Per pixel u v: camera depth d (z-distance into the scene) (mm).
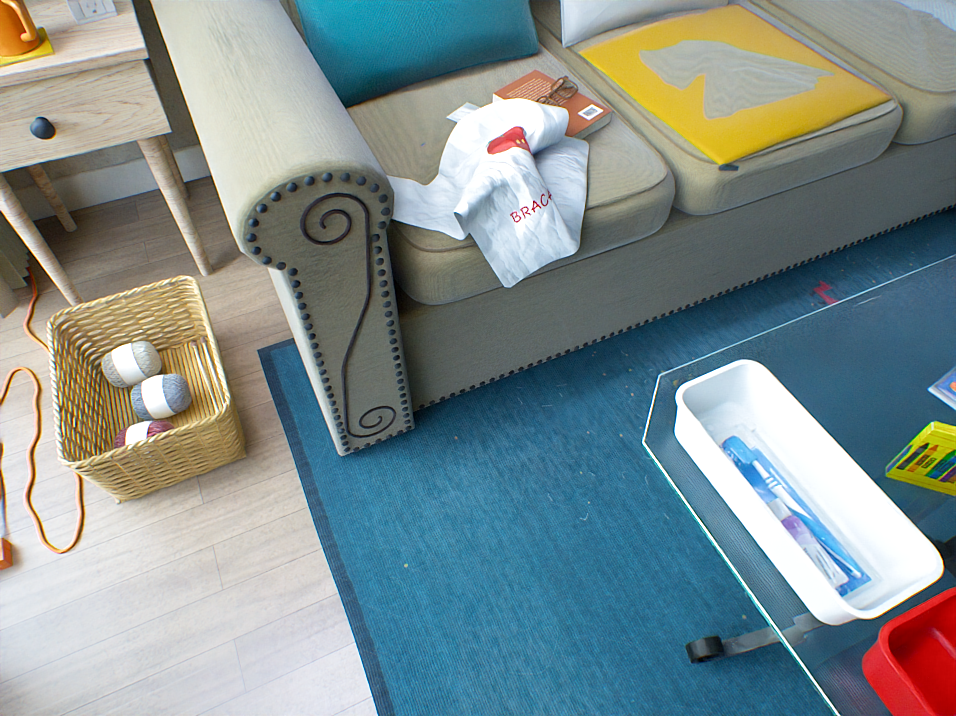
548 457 1214
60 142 1115
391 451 1218
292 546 1114
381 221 833
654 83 1225
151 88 1115
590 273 1169
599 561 1093
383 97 1189
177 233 1598
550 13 1411
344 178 759
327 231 808
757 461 723
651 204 1065
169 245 1572
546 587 1066
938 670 595
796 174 1178
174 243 1576
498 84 1220
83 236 1590
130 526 1135
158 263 1534
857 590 640
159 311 1442
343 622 1038
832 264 1531
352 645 1017
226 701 968
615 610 1044
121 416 1266
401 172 1060
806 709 959
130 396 1295
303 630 1030
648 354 1364
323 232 807
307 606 1053
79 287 1485
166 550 1109
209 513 1150
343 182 767
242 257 1548
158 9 1072
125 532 1128
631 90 1218
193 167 1701
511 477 1188
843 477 663
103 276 1507
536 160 1045
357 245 845
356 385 1055
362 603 1045
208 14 963
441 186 1015
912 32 1343
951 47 1310
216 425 1093
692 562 1093
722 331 1404
